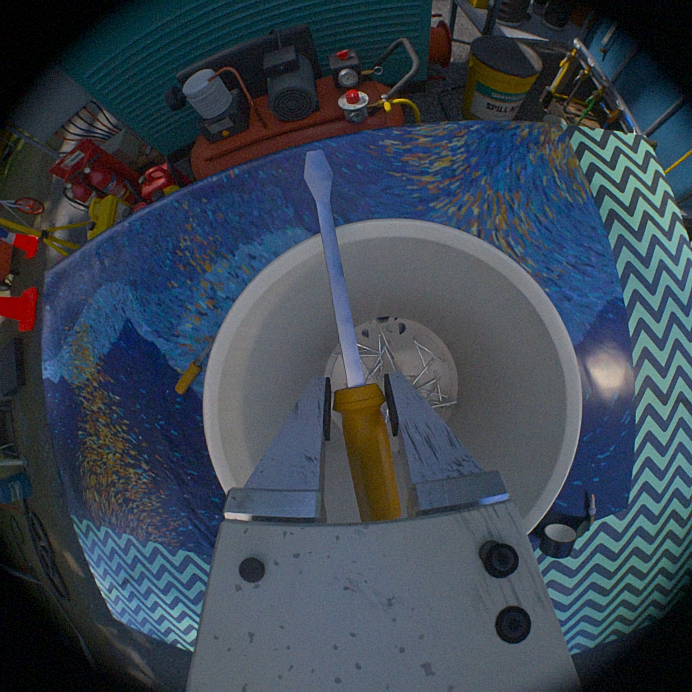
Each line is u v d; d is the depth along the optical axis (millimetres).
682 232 350
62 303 566
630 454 359
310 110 677
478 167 424
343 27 640
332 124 763
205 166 825
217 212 489
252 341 217
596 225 388
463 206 426
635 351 369
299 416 113
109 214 992
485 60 745
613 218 382
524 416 215
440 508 73
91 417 527
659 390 355
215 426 189
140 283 511
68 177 963
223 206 488
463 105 1088
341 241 182
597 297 385
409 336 426
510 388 245
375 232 178
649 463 350
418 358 423
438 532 56
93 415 525
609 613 330
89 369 532
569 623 347
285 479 87
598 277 386
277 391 288
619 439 366
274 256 466
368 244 190
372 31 664
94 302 537
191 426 477
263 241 471
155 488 489
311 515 73
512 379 239
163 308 497
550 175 403
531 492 168
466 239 167
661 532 328
